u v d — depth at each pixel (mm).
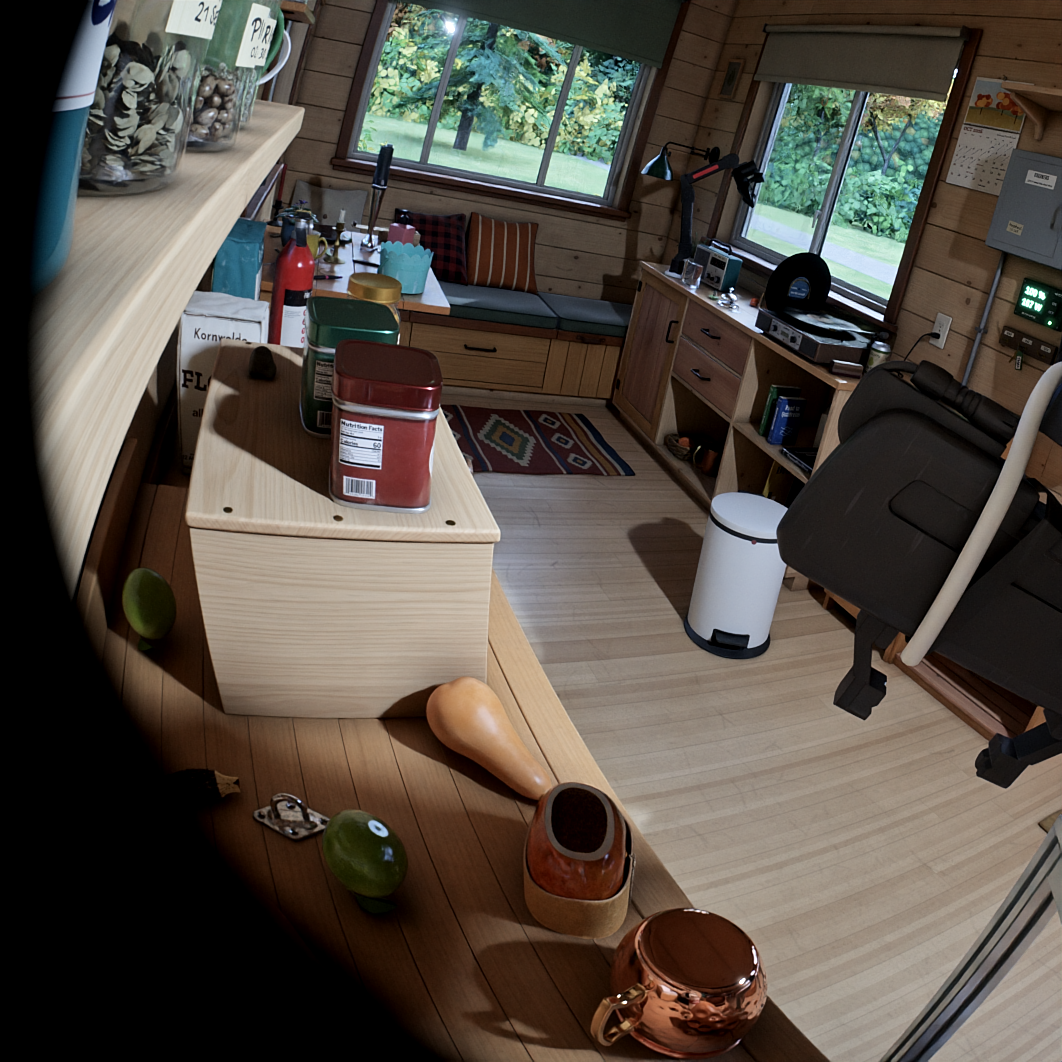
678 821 1450
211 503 361
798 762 1797
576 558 2430
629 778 1534
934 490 282
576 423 3566
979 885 1474
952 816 1721
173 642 391
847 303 3207
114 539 408
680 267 3543
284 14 1235
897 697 2227
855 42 3351
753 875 1352
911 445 279
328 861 279
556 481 2924
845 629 2555
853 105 3519
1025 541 268
